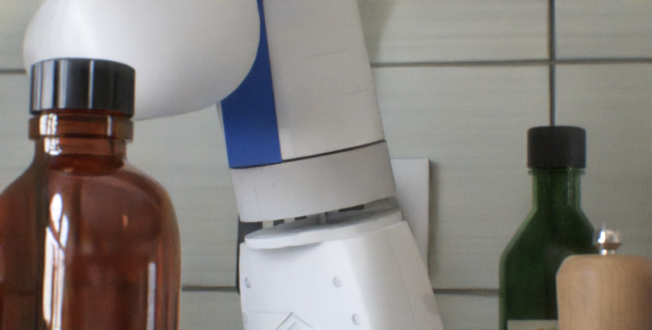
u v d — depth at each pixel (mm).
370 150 720
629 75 947
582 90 951
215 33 634
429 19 974
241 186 726
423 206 950
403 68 973
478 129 959
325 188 708
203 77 634
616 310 715
